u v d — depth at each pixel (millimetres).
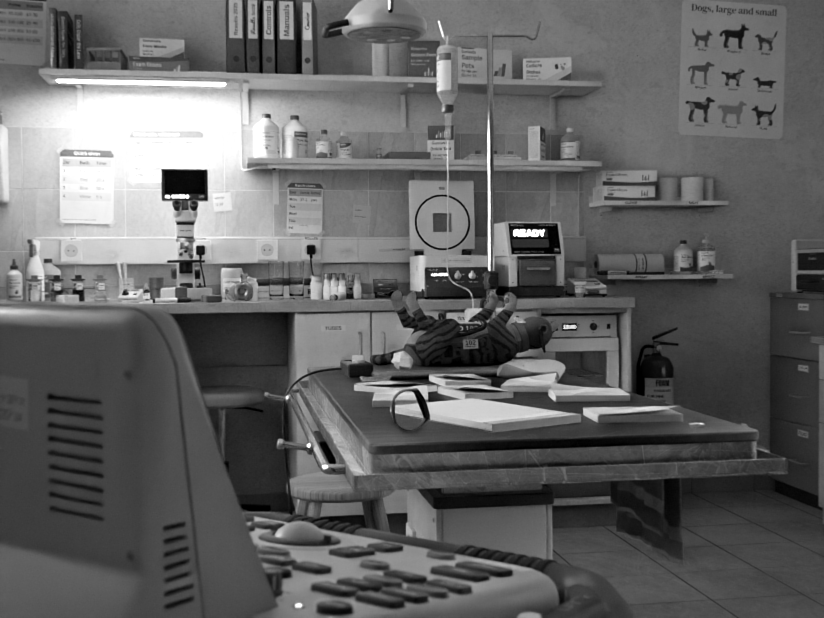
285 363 4493
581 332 4235
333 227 4552
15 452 637
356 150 4558
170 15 4421
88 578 590
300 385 2709
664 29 4779
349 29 2340
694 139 4818
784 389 4742
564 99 4712
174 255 4409
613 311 4171
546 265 4234
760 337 4900
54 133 4352
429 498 2084
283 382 4544
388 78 4329
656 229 4801
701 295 4846
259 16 4468
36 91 4342
